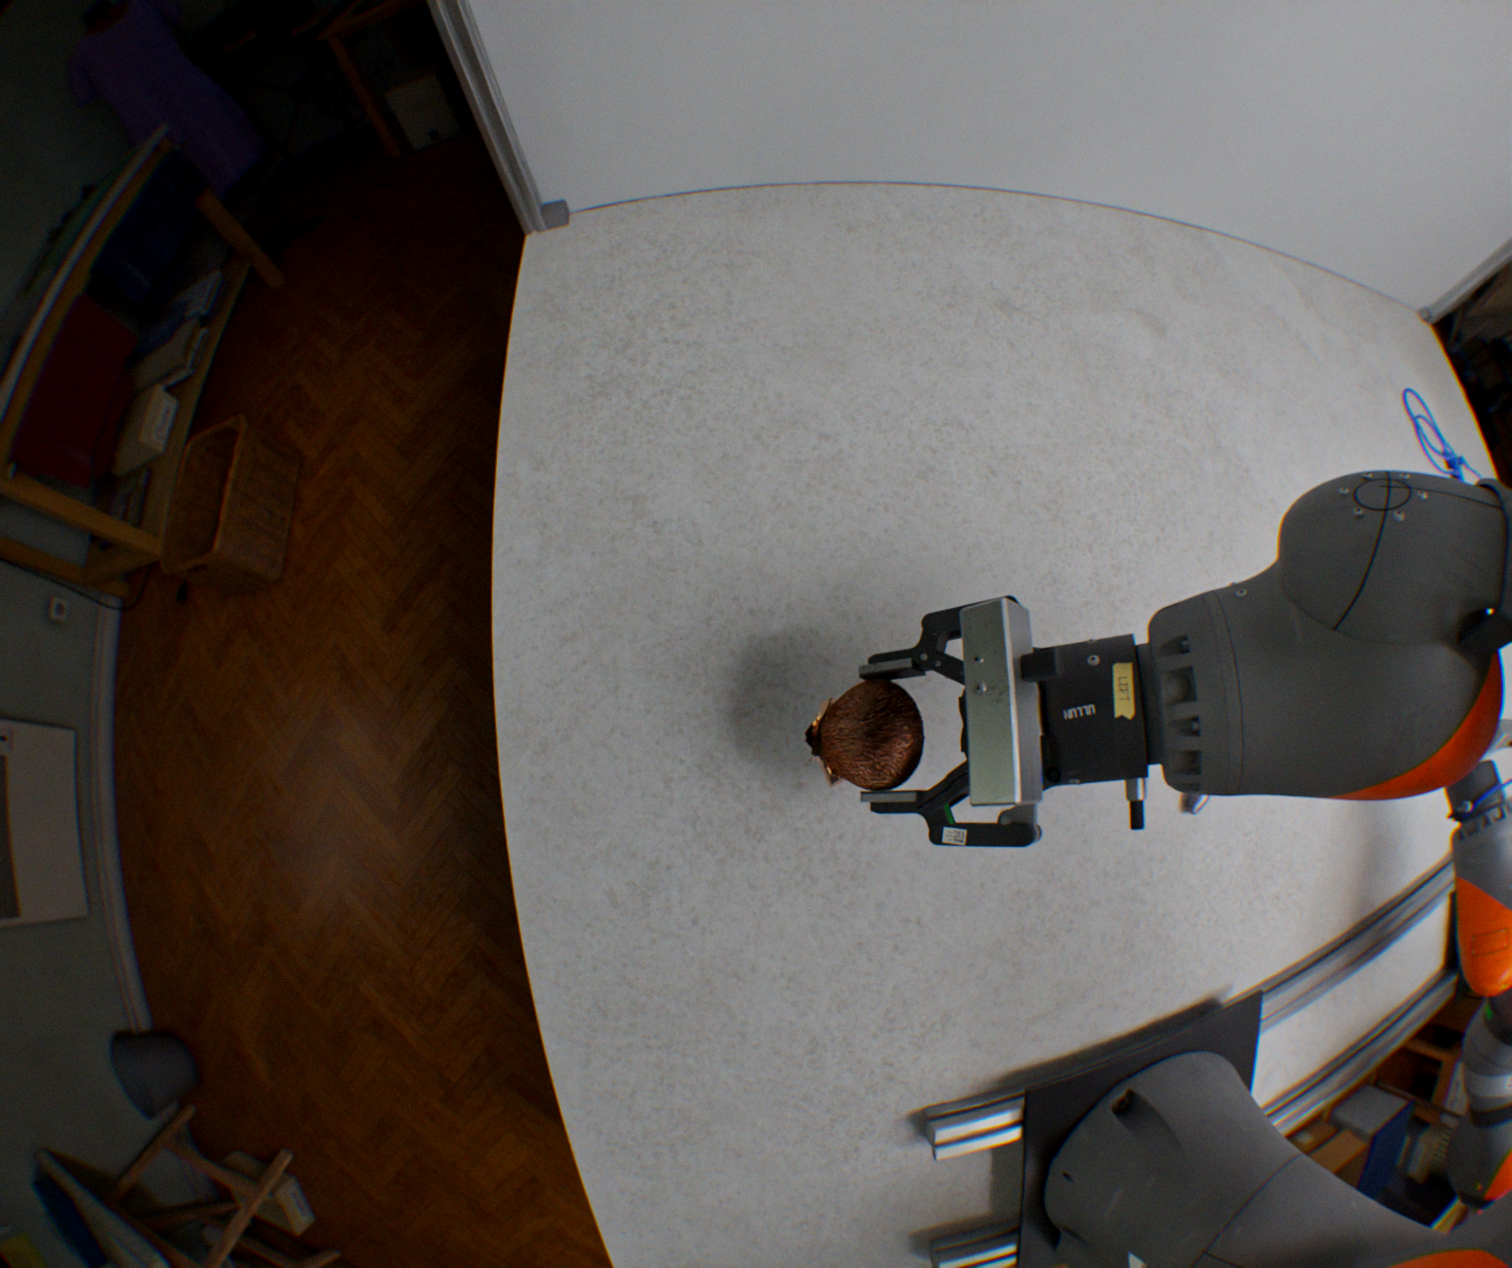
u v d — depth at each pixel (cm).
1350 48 22.2
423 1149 96.8
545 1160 98.7
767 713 49.0
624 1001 43.9
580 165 53.6
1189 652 21.7
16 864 58.6
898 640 50.3
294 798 114.9
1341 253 59.6
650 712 48.9
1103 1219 27.9
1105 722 24.3
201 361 117.9
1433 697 13.0
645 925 45.4
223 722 117.9
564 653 49.8
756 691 49.4
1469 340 152.1
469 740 119.2
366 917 110.0
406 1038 104.0
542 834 46.7
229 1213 74.2
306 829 113.5
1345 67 25.5
